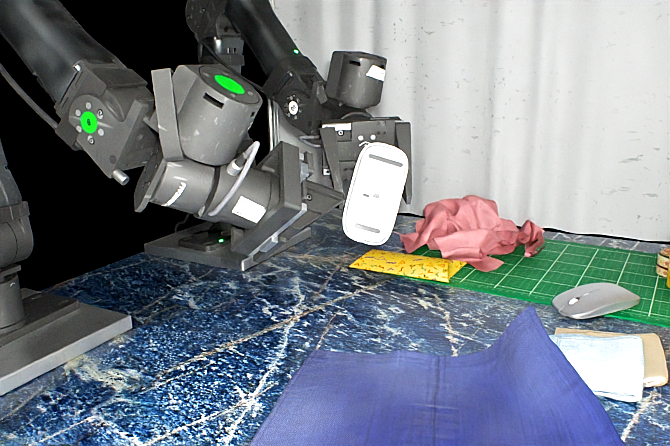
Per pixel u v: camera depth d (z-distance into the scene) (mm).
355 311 749
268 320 726
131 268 924
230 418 522
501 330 687
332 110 796
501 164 1107
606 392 544
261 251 557
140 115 462
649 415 511
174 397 556
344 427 502
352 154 700
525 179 1099
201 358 632
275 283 850
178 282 860
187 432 501
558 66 1030
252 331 696
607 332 659
